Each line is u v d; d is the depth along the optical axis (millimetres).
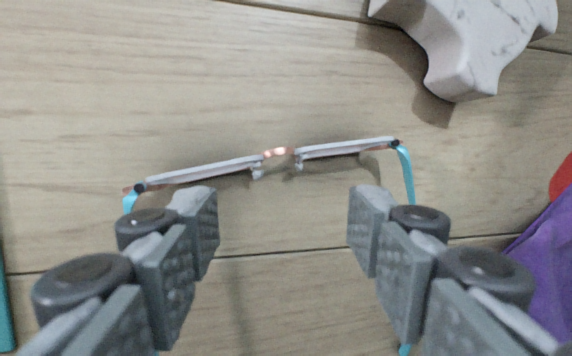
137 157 139
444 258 55
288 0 152
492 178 200
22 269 130
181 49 140
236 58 147
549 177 215
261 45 150
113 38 132
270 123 155
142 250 59
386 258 69
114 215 138
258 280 160
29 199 128
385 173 177
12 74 123
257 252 159
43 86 126
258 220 157
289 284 165
